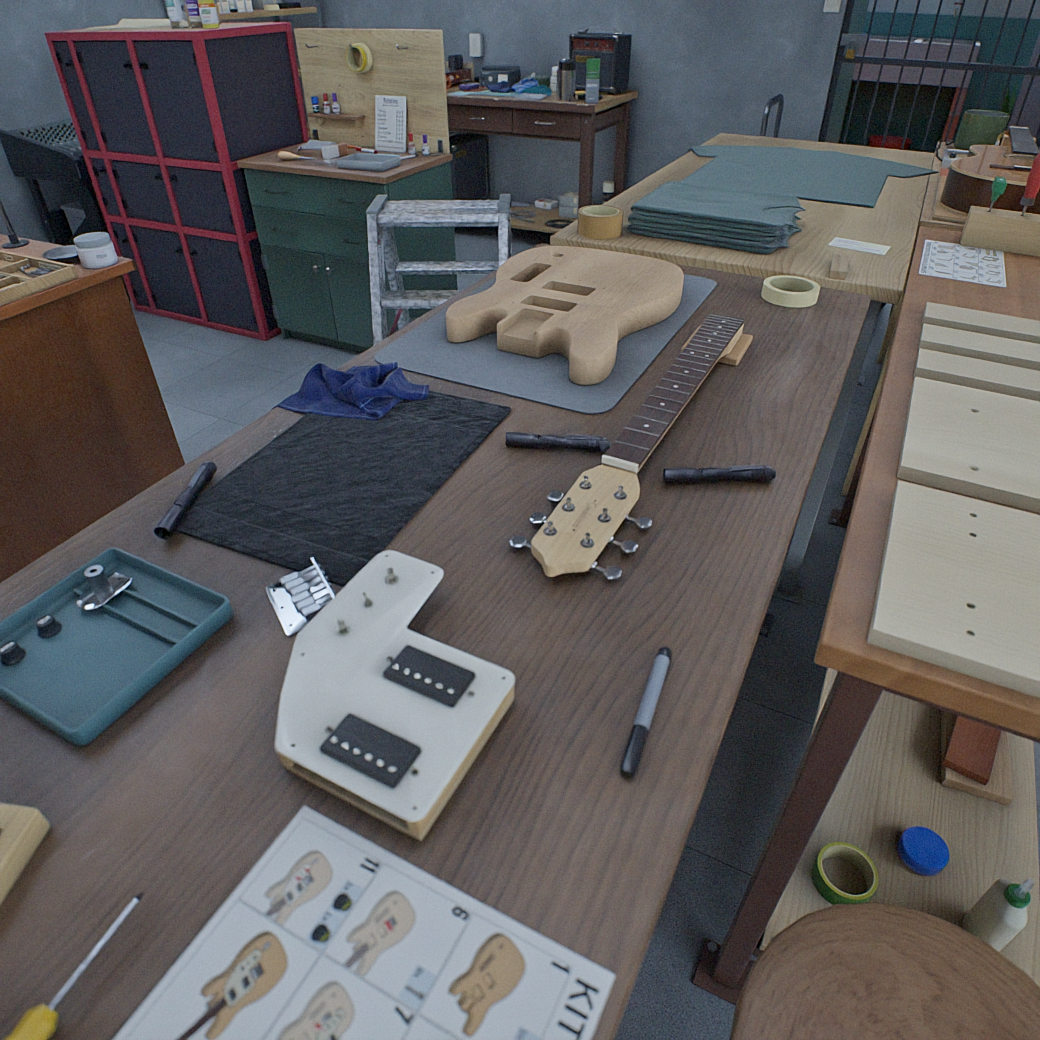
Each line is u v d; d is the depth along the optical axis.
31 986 0.421
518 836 0.499
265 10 4.188
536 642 0.643
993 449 0.859
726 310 1.258
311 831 0.501
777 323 1.211
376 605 0.636
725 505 0.803
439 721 0.538
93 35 2.714
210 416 2.689
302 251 2.882
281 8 4.368
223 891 0.468
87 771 0.540
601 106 3.639
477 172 4.495
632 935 0.445
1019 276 1.403
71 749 0.555
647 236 1.609
